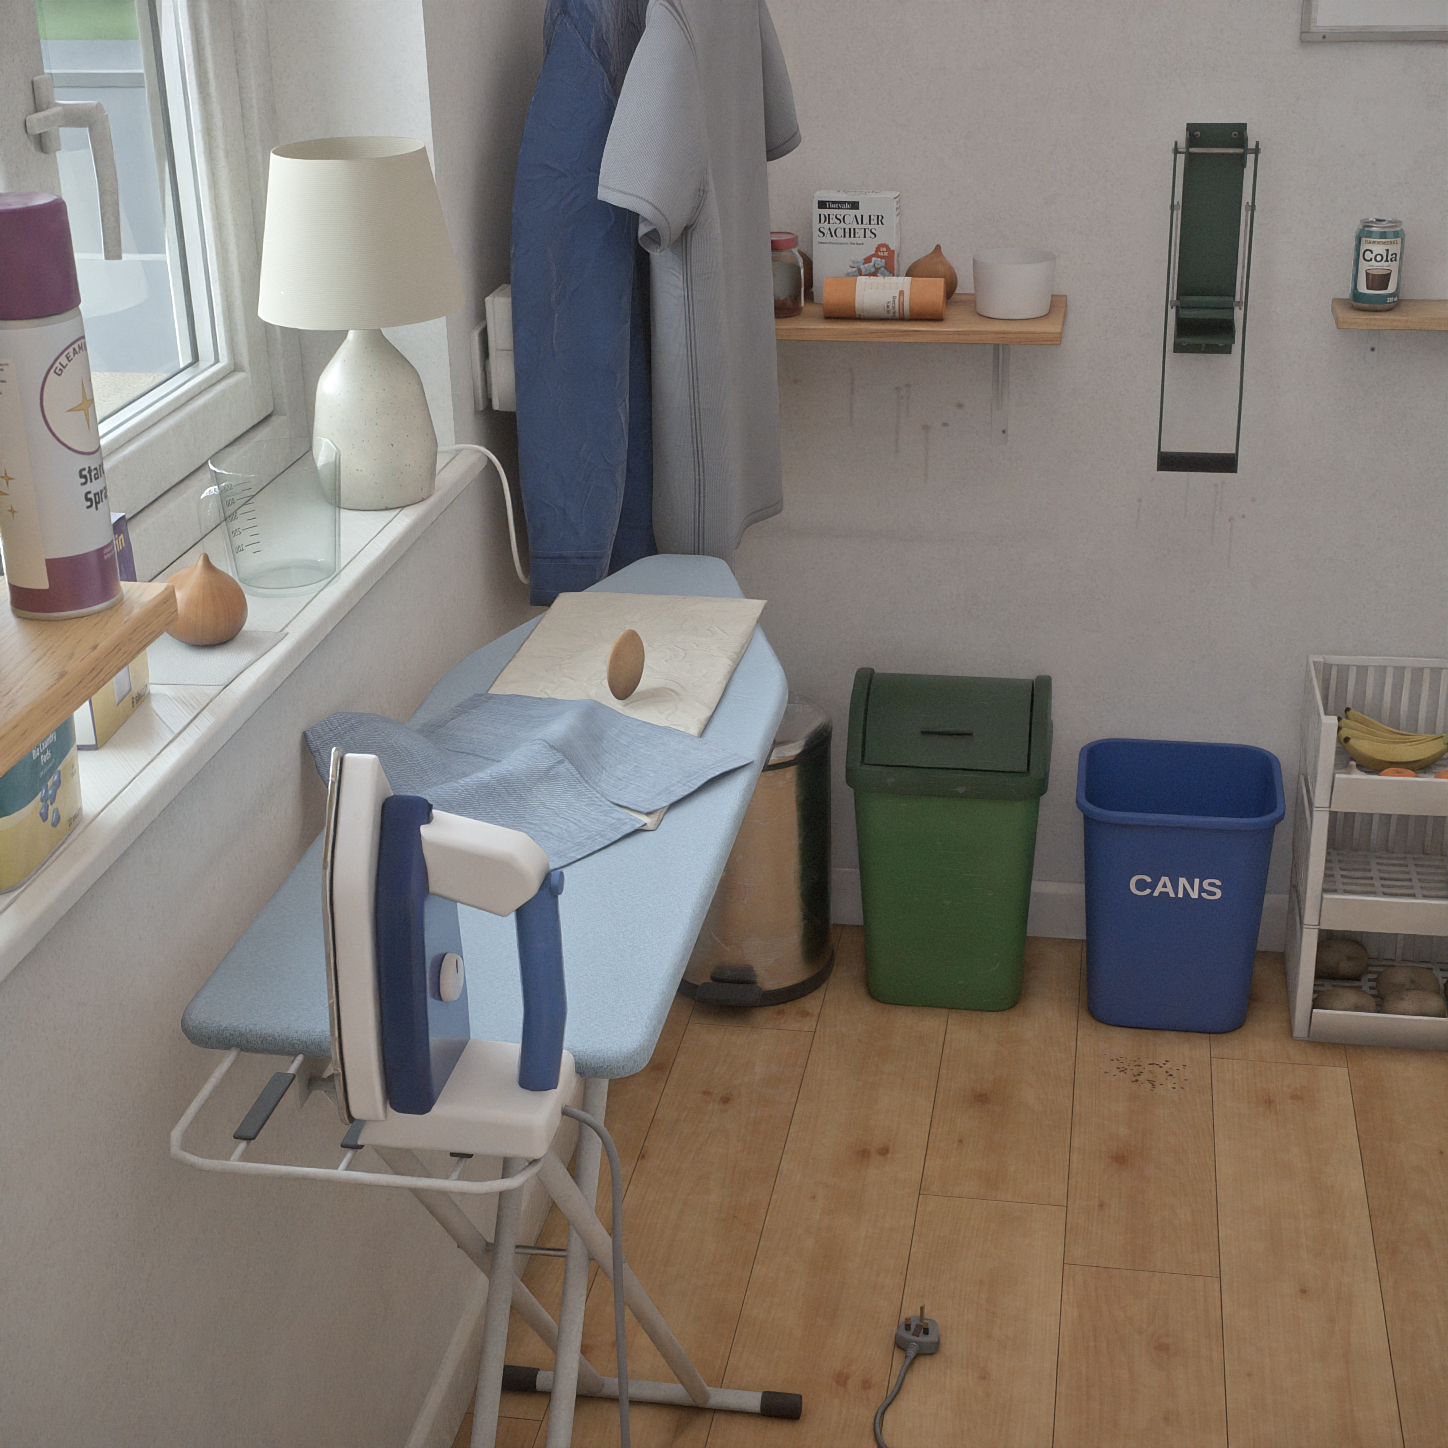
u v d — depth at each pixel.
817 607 3.375
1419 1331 2.623
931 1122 3.046
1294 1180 2.904
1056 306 3.055
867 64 3.047
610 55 2.381
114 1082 1.605
